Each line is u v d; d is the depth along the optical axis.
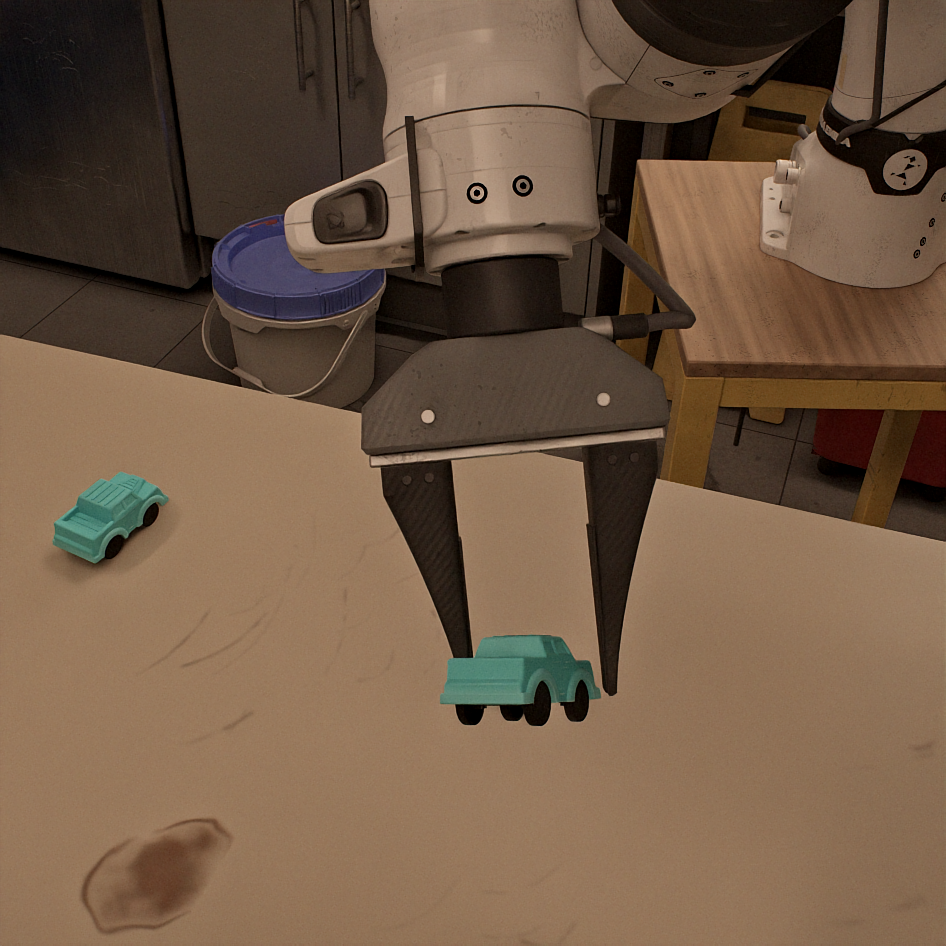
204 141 2.230
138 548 0.810
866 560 0.819
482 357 0.483
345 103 2.077
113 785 0.661
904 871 0.631
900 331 1.012
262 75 2.101
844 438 1.972
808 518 0.851
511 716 0.513
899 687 0.730
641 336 0.502
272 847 0.633
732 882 0.623
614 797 0.663
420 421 0.484
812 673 0.737
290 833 0.640
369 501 0.854
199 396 0.949
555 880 0.622
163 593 0.777
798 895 0.618
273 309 1.989
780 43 0.408
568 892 0.617
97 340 2.341
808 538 0.835
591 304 2.148
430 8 0.458
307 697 0.713
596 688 0.515
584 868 0.628
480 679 0.467
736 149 2.007
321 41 2.021
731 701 0.718
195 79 2.155
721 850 0.638
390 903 0.609
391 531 0.830
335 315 2.026
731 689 0.726
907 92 0.969
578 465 0.892
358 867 0.625
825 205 1.056
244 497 0.854
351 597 0.779
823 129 1.040
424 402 0.484
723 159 2.020
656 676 0.732
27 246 2.502
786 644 0.756
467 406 0.484
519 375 0.484
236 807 0.652
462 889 0.616
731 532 0.838
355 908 0.607
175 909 0.603
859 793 0.669
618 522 0.495
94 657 0.733
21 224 2.469
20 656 0.732
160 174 2.263
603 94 0.498
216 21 2.069
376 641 0.749
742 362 0.970
